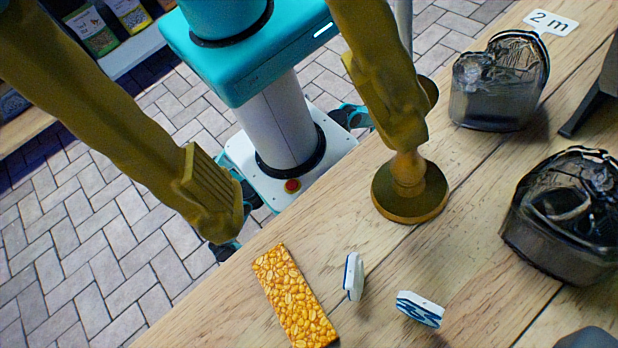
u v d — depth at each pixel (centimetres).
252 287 40.4
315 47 64.2
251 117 77.3
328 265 39.6
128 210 158.6
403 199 39.8
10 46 10.1
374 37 11.8
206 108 182.3
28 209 175.0
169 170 14.4
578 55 46.1
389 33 11.8
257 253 42.5
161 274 136.9
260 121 78.1
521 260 35.0
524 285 33.8
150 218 153.0
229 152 104.9
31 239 163.8
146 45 190.7
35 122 177.9
